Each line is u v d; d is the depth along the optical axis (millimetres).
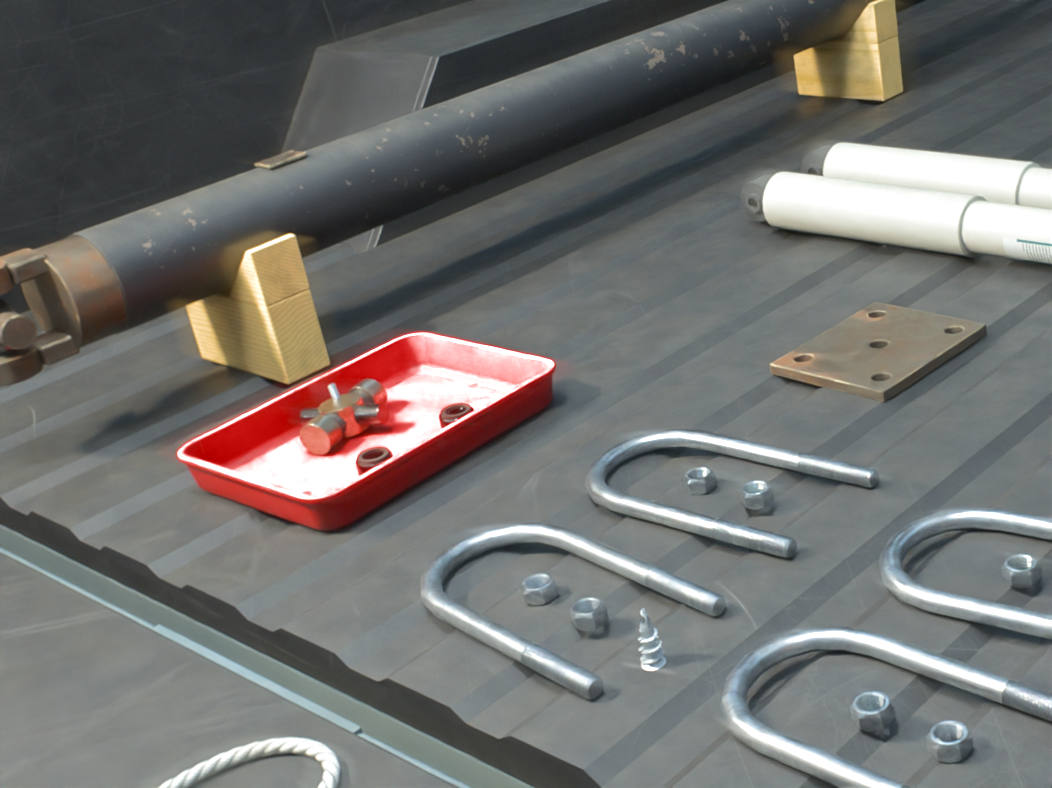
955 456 1085
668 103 1714
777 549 983
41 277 1230
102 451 1269
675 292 1451
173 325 1532
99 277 1227
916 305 1360
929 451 1096
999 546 970
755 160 1820
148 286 1256
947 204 1416
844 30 1937
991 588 929
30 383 1432
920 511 1029
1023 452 1093
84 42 1633
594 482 1084
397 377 1319
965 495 1047
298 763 853
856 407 1174
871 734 821
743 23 1779
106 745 890
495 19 1876
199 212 1298
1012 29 2254
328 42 1864
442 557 1013
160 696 929
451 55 1728
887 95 1969
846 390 1198
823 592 954
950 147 1772
